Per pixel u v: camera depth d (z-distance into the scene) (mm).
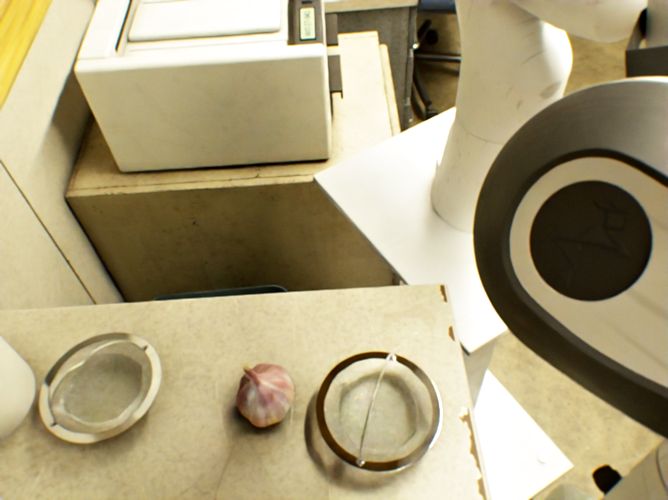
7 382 554
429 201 802
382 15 1414
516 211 178
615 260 157
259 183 1105
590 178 161
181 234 1207
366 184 830
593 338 161
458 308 694
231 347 617
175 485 534
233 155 1105
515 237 178
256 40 1051
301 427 559
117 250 1241
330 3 1376
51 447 564
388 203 805
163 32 1064
